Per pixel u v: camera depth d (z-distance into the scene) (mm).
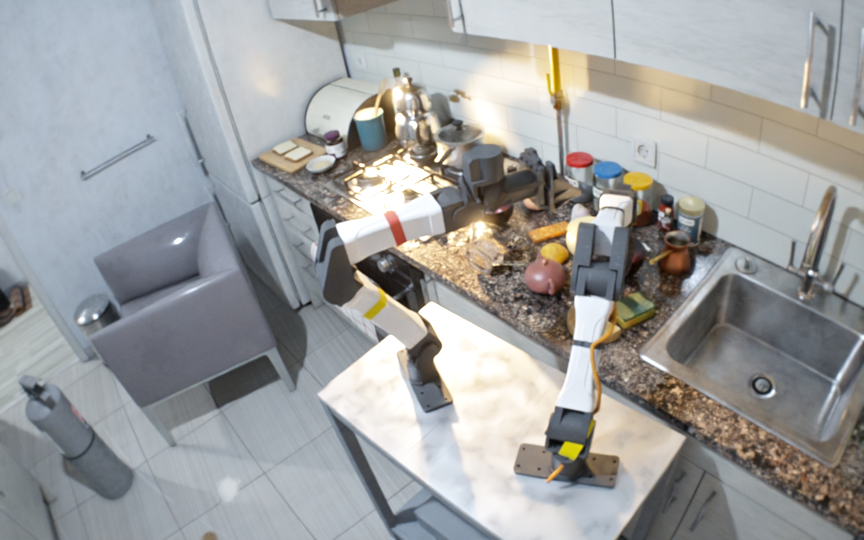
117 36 2325
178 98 2700
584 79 1517
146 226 2866
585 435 890
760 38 756
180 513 1994
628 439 1004
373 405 1192
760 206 1250
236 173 2389
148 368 2027
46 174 2353
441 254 1571
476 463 1032
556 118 1644
